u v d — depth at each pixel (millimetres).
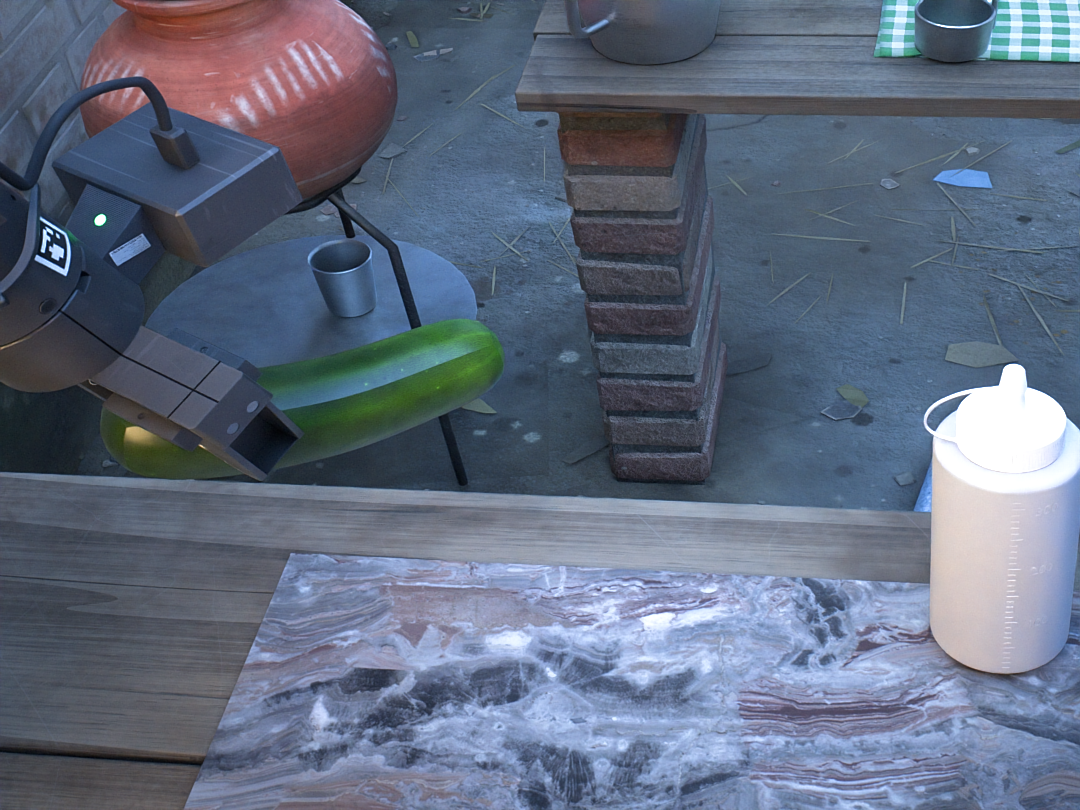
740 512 866
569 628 808
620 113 1767
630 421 2069
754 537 851
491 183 2720
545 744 755
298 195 642
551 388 2305
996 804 717
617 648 797
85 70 1858
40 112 2125
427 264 2232
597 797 731
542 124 2855
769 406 2250
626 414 2069
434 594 831
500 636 807
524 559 848
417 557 853
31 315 575
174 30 1777
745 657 788
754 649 792
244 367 608
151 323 2164
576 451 2198
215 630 822
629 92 1671
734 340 2365
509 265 2539
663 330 1962
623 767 743
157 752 766
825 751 743
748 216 2605
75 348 595
